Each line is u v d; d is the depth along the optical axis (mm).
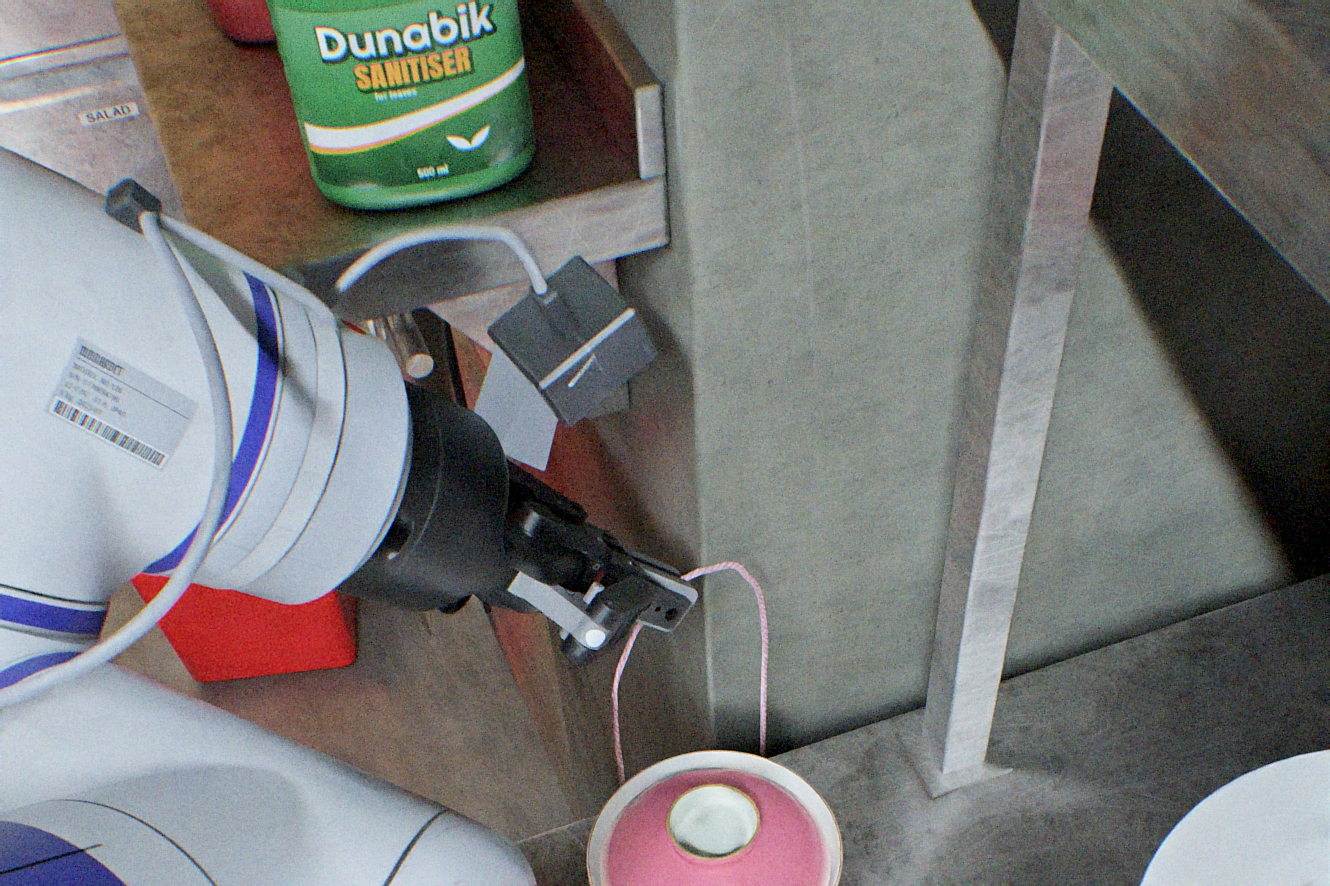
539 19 636
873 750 800
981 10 552
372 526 491
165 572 476
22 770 384
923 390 688
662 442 720
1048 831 769
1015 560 671
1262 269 709
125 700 404
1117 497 800
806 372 654
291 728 1915
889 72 558
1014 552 666
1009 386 586
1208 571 884
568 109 599
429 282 571
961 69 568
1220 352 742
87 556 433
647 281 654
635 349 532
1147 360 728
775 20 526
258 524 465
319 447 465
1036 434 613
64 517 420
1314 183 358
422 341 650
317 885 360
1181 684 820
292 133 594
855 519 737
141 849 331
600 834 702
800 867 677
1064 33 435
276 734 415
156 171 2029
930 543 772
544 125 593
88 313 407
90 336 408
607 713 1149
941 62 563
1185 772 788
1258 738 799
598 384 533
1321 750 794
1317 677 821
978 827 771
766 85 544
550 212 568
